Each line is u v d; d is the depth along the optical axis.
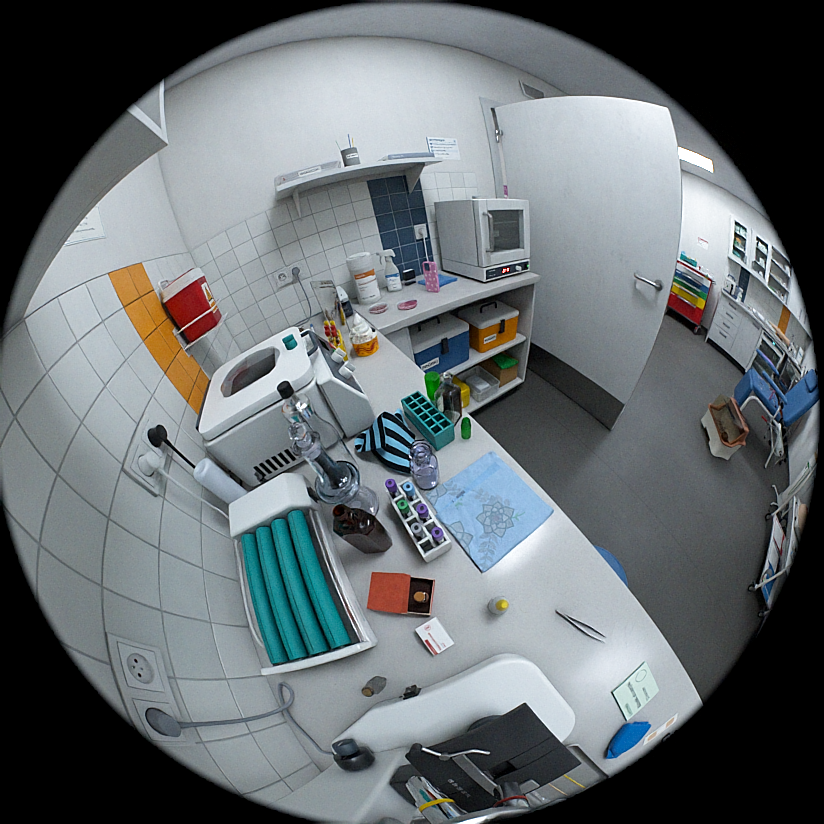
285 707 0.164
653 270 0.653
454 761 0.062
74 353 0.126
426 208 1.065
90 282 0.142
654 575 0.698
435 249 1.252
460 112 0.674
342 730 0.161
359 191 0.877
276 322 1.110
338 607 0.286
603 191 0.621
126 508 0.186
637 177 0.404
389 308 1.039
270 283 0.979
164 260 0.453
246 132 0.427
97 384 0.183
